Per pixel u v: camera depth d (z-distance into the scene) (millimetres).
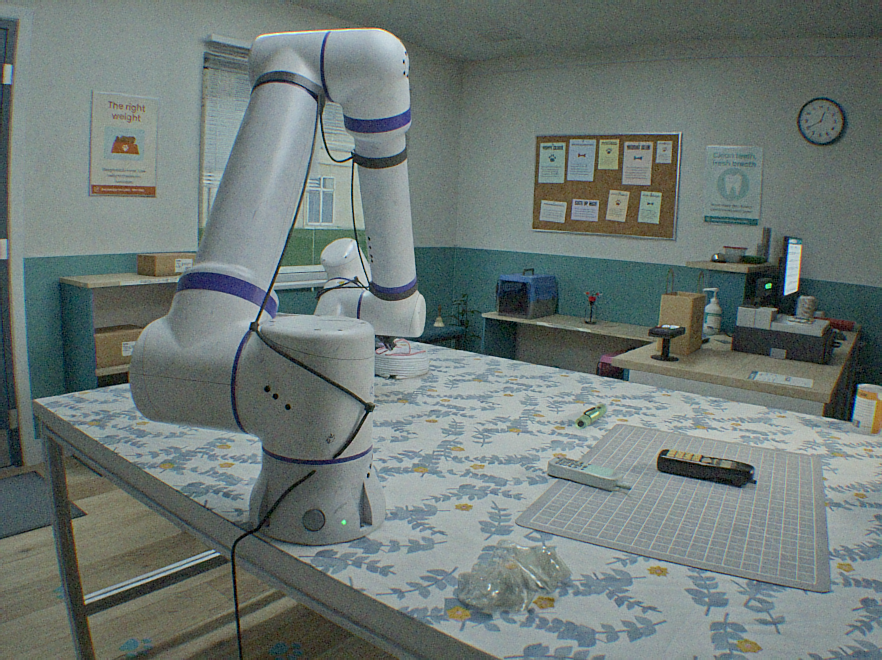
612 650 641
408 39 4516
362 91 1120
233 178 999
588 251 4683
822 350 2278
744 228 3990
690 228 4210
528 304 4504
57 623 1708
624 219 4468
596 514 975
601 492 1061
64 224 2871
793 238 3112
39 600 1806
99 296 3051
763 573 788
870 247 3521
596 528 927
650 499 1034
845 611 687
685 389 2115
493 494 1047
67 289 2829
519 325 5078
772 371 2129
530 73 4790
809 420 1516
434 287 5243
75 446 1287
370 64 1088
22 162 2639
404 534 895
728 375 2040
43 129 2704
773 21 3384
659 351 2417
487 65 5008
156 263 2999
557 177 4748
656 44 4176
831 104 3530
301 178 1078
